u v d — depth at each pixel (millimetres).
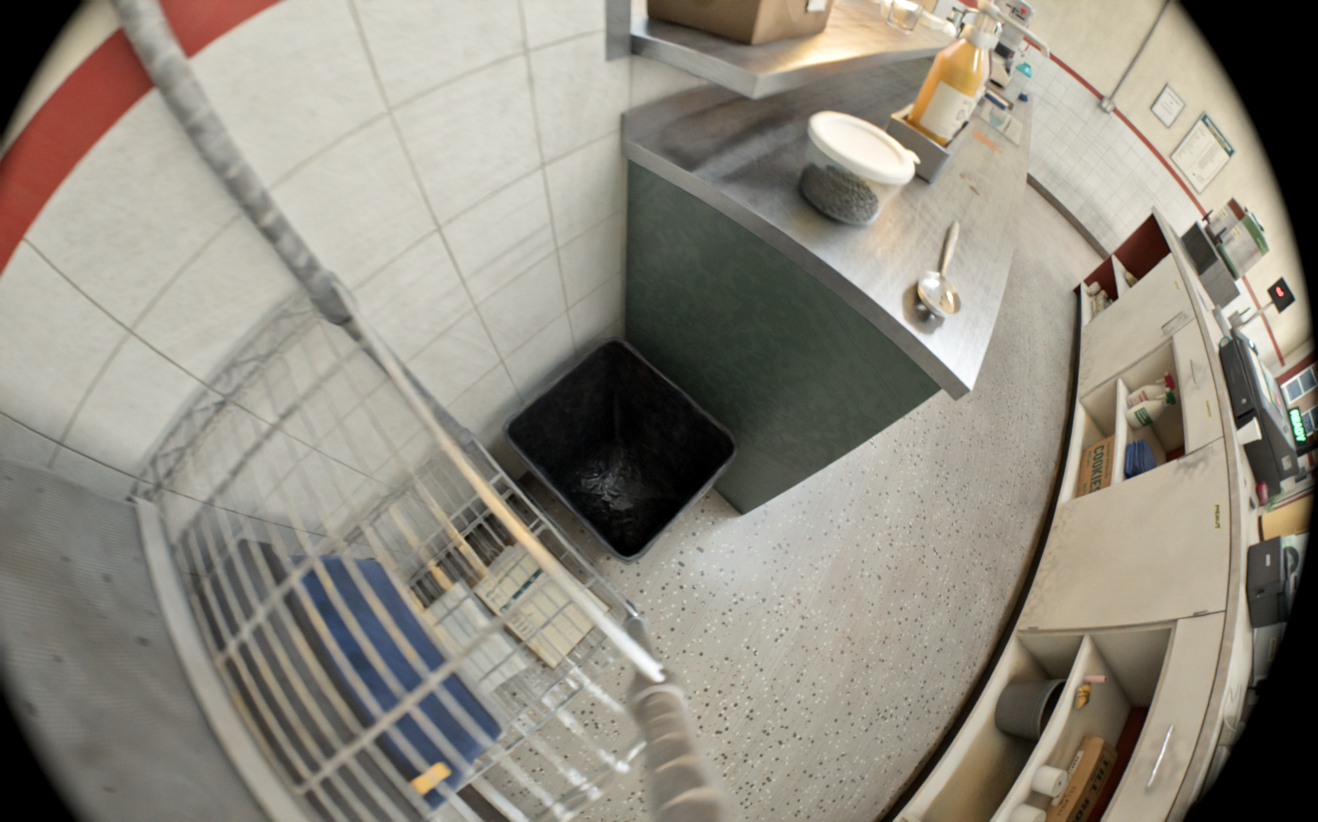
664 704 168
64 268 90
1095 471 1009
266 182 214
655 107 467
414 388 481
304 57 165
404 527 220
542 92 354
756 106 552
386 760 242
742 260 503
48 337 94
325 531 573
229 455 335
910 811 683
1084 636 601
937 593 1072
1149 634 383
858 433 550
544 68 330
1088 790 320
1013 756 698
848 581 1102
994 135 680
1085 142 1566
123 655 90
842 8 587
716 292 591
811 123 374
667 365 887
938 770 731
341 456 507
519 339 673
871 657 1004
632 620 569
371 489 615
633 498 1193
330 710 247
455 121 313
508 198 440
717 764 891
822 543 1150
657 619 1065
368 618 412
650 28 365
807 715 942
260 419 352
